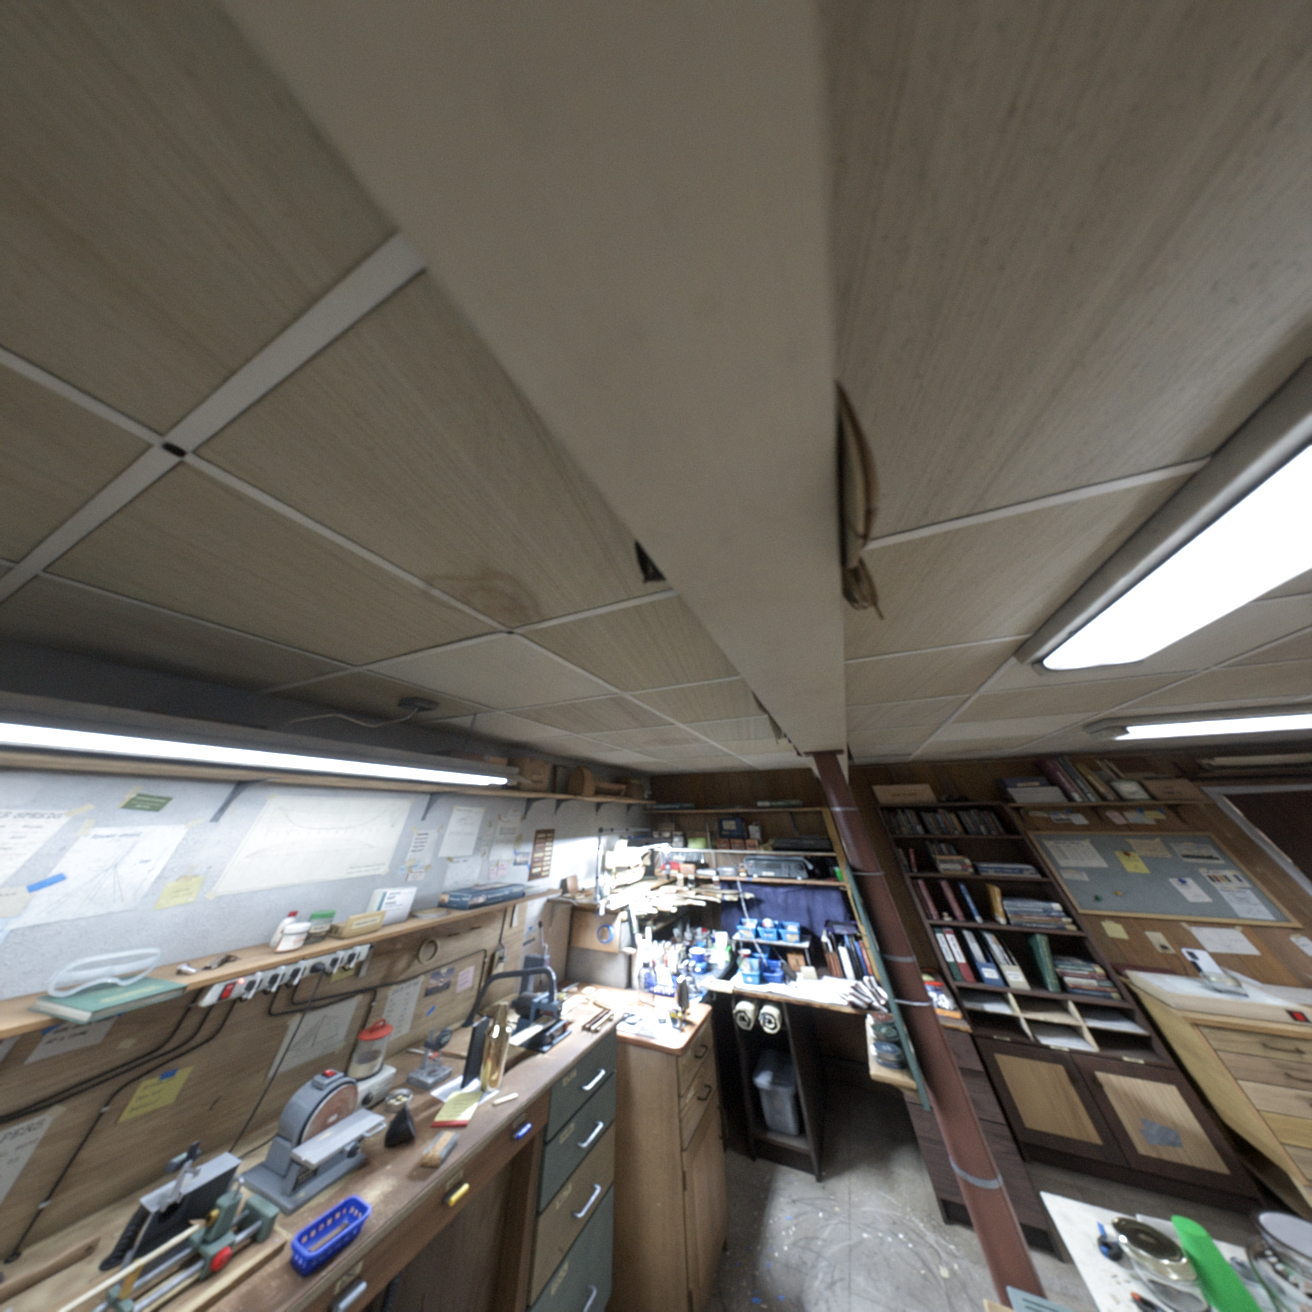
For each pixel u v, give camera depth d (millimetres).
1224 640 987
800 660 625
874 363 380
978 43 223
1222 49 225
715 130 143
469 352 369
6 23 216
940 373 389
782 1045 2449
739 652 594
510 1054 1349
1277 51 226
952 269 315
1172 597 645
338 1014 1252
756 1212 1523
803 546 362
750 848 2941
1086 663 922
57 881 908
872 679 1252
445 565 678
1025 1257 746
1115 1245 805
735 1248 1396
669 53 128
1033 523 589
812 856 2931
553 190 156
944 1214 1487
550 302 190
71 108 242
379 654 1048
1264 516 476
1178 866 2254
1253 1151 1686
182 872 1080
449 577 712
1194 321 350
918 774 3074
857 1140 1859
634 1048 1556
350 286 322
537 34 125
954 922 2291
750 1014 1989
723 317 196
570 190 156
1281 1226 601
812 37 126
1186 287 327
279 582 729
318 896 1325
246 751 833
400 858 1600
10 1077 782
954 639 973
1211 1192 1551
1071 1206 895
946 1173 1530
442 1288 1056
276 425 436
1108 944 2187
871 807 3062
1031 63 229
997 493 535
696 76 132
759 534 347
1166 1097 1688
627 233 168
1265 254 308
